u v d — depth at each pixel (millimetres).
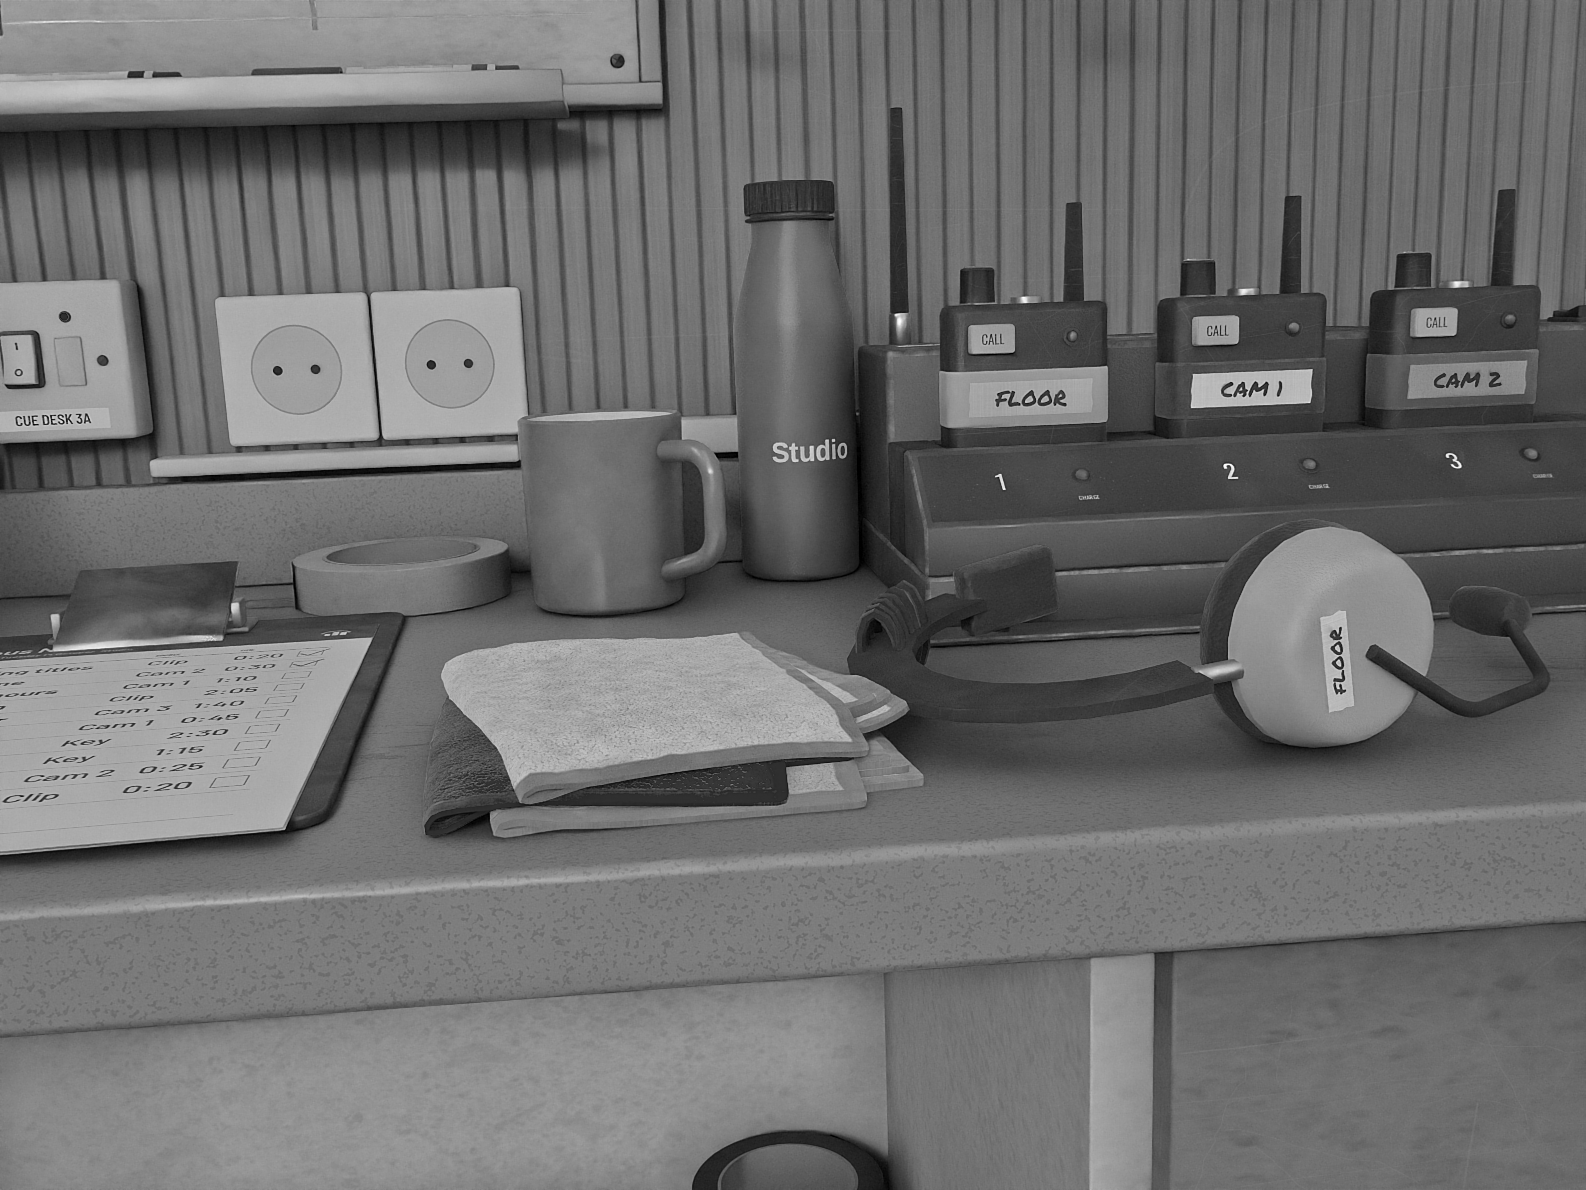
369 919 413
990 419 726
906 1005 864
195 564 747
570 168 872
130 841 437
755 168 882
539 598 765
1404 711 490
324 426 879
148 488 855
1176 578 693
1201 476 705
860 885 424
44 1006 409
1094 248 909
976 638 662
